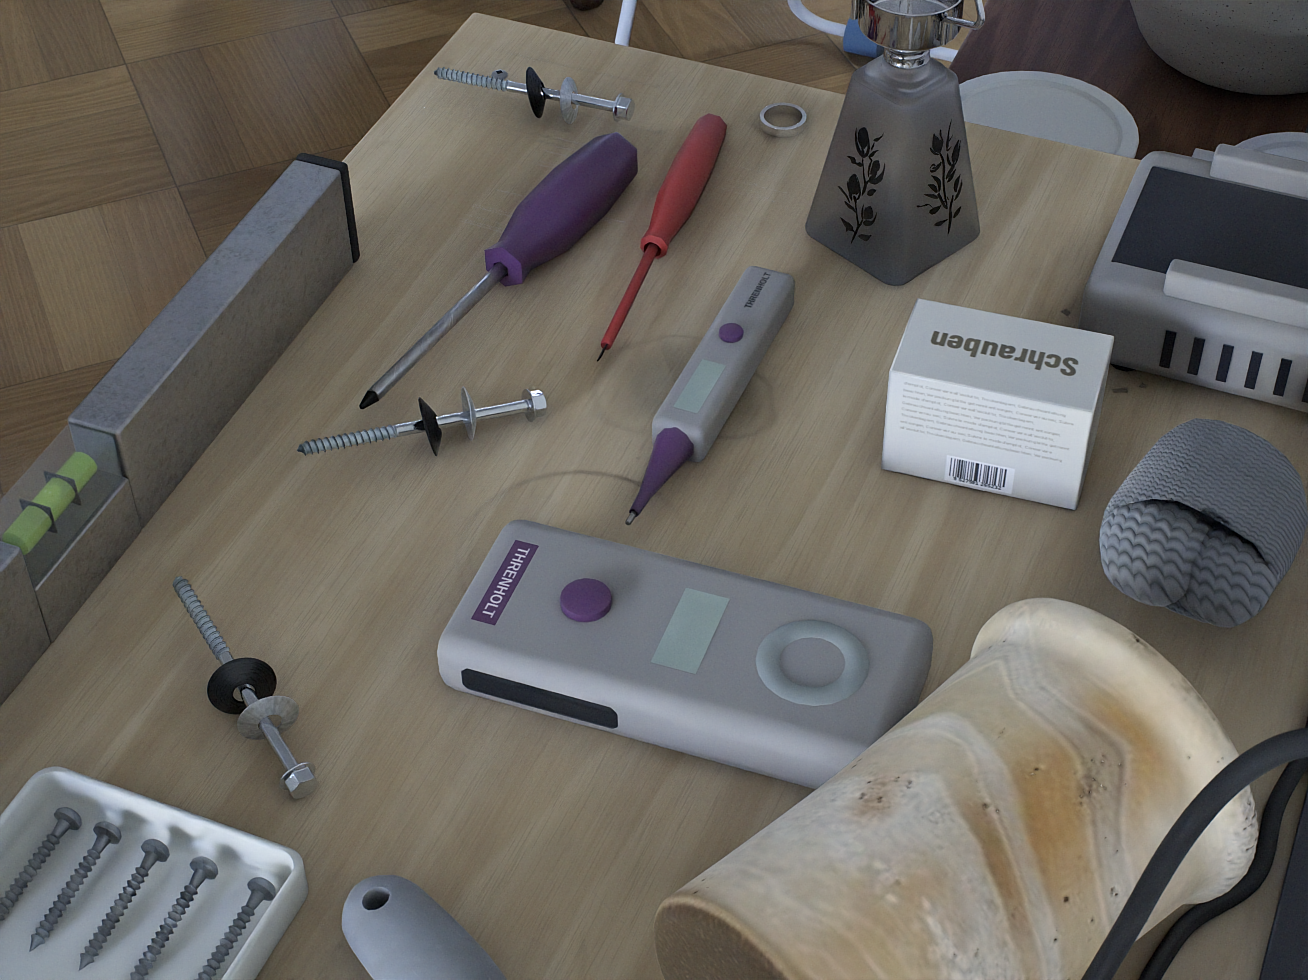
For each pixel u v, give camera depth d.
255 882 0.670
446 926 0.643
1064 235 0.920
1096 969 0.507
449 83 1.010
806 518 0.800
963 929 0.569
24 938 0.668
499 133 0.980
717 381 0.829
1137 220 0.855
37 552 0.753
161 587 0.779
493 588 0.741
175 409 0.799
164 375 0.787
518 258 0.883
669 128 0.981
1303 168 0.861
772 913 0.564
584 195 0.909
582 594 0.734
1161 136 1.279
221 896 0.678
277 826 0.701
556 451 0.828
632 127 0.982
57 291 2.141
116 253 2.183
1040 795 0.589
